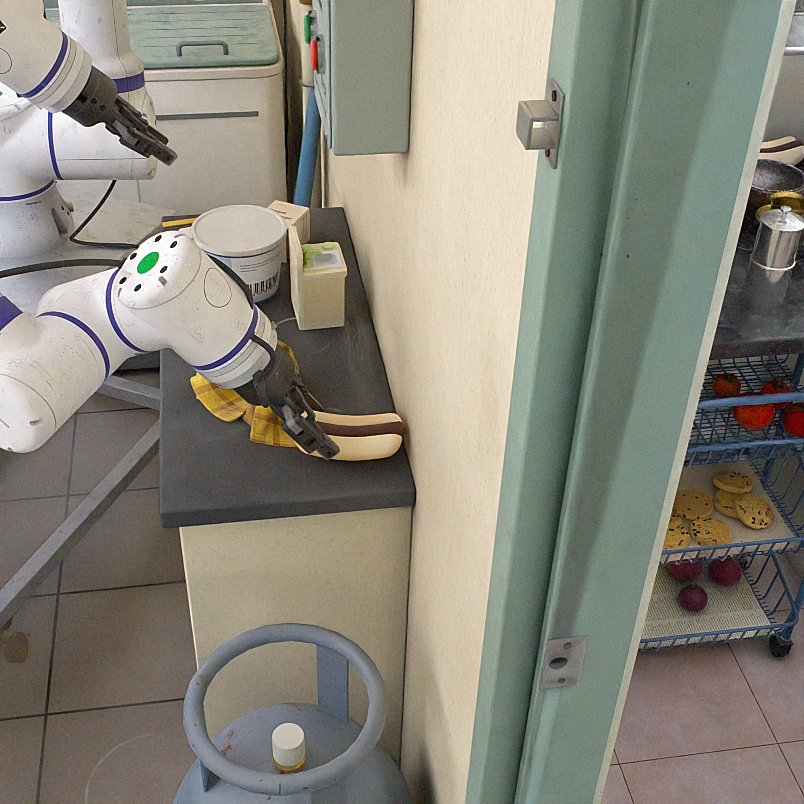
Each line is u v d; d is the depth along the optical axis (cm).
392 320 146.2
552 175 69.7
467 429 104.0
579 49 63.7
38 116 202.2
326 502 135.8
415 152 119.7
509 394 87.0
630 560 89.7
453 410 110.0
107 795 194.4
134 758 200.4
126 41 201.0
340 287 159.9
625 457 82.5
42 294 204.0
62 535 224.0
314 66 119.1
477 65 89.0
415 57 115.4
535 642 96.1
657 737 207.0
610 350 76.1
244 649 133.1
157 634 222.8
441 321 112.6
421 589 139.6
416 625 146.3
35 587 217.0
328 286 159.4
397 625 154.2
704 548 191.8
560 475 84.3
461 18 93.3
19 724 205.3
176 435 143.7
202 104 246.5
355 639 154.6
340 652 133.1
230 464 139.6
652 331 75.6
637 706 212.4
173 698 210.8
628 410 79.7
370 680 129.1
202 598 144.7
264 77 245.3
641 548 89.0
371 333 163.1
